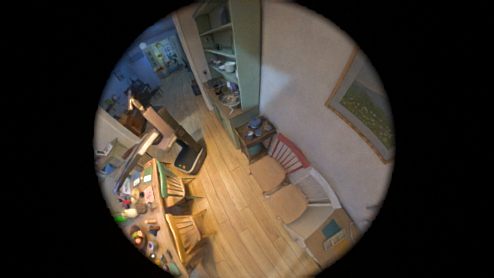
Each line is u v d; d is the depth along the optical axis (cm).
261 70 87.4
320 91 50.2
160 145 99.2
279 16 37.0
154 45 449.9
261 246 104.5
